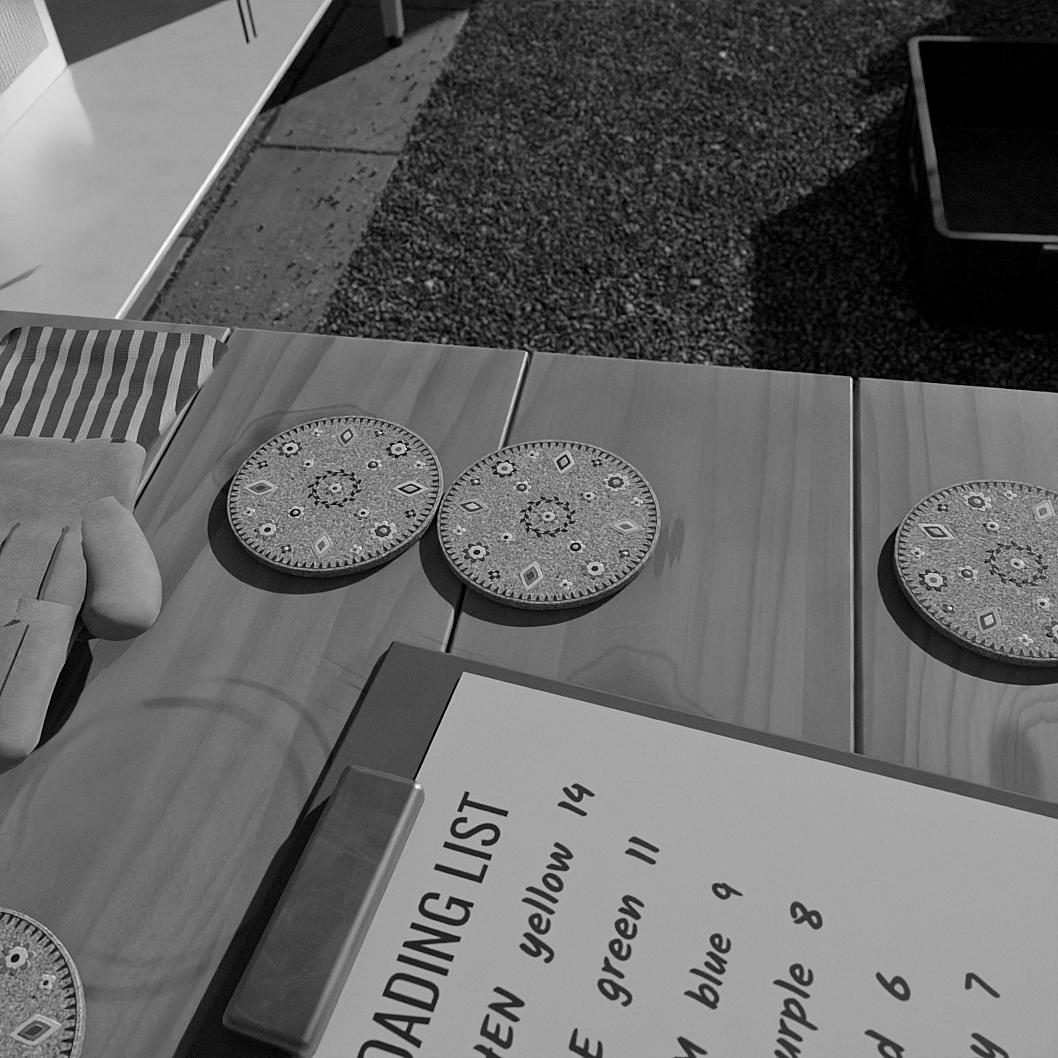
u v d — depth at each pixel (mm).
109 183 1752
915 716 452
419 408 586
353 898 396
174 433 586
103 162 1794
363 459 555
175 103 1909
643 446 560
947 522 511
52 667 450
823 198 2056
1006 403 568
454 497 536
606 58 2435
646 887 404
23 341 588
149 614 470
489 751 444
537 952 391
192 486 556
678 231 2002
